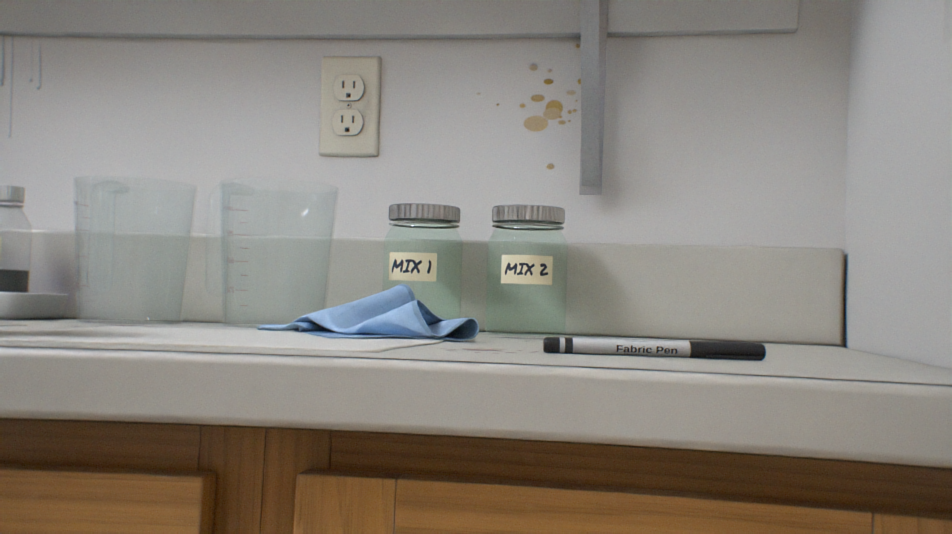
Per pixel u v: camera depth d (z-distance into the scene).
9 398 0.567
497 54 1.172
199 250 1.193
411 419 0.532
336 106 1.192
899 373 0.582
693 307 1.101
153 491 0.578
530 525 0.545
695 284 1.102
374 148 1.183
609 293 1.116
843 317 1.097
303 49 1.209
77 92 1.250
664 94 1.139
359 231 1.186
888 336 0.890
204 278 1.191
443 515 0.552
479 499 0.550
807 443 0.500
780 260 1.090
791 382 0.504
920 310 0.787
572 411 0.519
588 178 1.116
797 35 1.120
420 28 1.167
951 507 0.532
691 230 1.127
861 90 1.040
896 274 0.865
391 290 0.890
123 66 1.243
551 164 1.154
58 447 0.610
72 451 0.609
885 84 0.932
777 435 0.503
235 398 0.547
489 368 0.528
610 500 0.539
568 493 0.542
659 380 0.513
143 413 0.555
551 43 1.162
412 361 0.537
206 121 1.223
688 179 1.130
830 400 0.500
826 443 0.499
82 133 1.246
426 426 0.531
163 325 1.032
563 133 1.155
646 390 0.514
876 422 0.496
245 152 1.213
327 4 1.186
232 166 1.215
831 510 0.522
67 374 0.563
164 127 1.231
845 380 0.504
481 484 0.550
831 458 0.502
